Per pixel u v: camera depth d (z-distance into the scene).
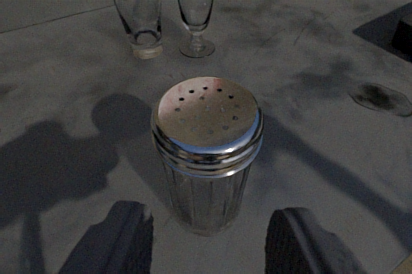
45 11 0.506
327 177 0.299
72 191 0.288
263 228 0.262
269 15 0.540
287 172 0.303
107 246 0.062
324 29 0.505
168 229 0.262
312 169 0.306
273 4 0.571
